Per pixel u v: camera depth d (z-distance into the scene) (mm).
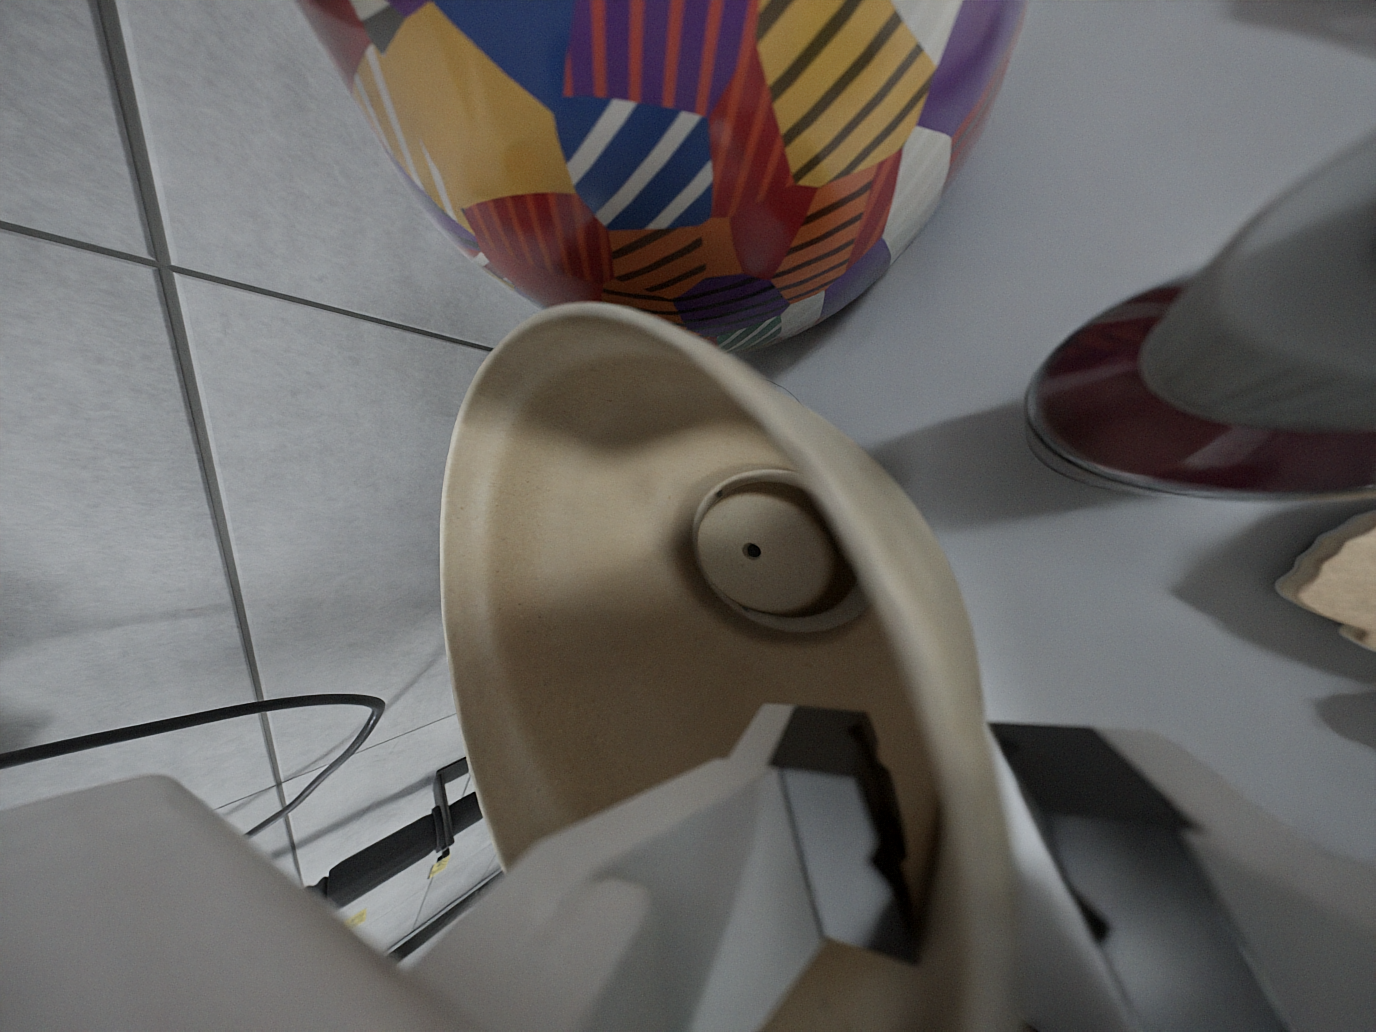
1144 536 79
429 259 168
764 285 83
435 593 301
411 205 154
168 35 105
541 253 74
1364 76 62
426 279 172
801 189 63
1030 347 93
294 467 189
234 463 174
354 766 392
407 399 199
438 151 61
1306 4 66
